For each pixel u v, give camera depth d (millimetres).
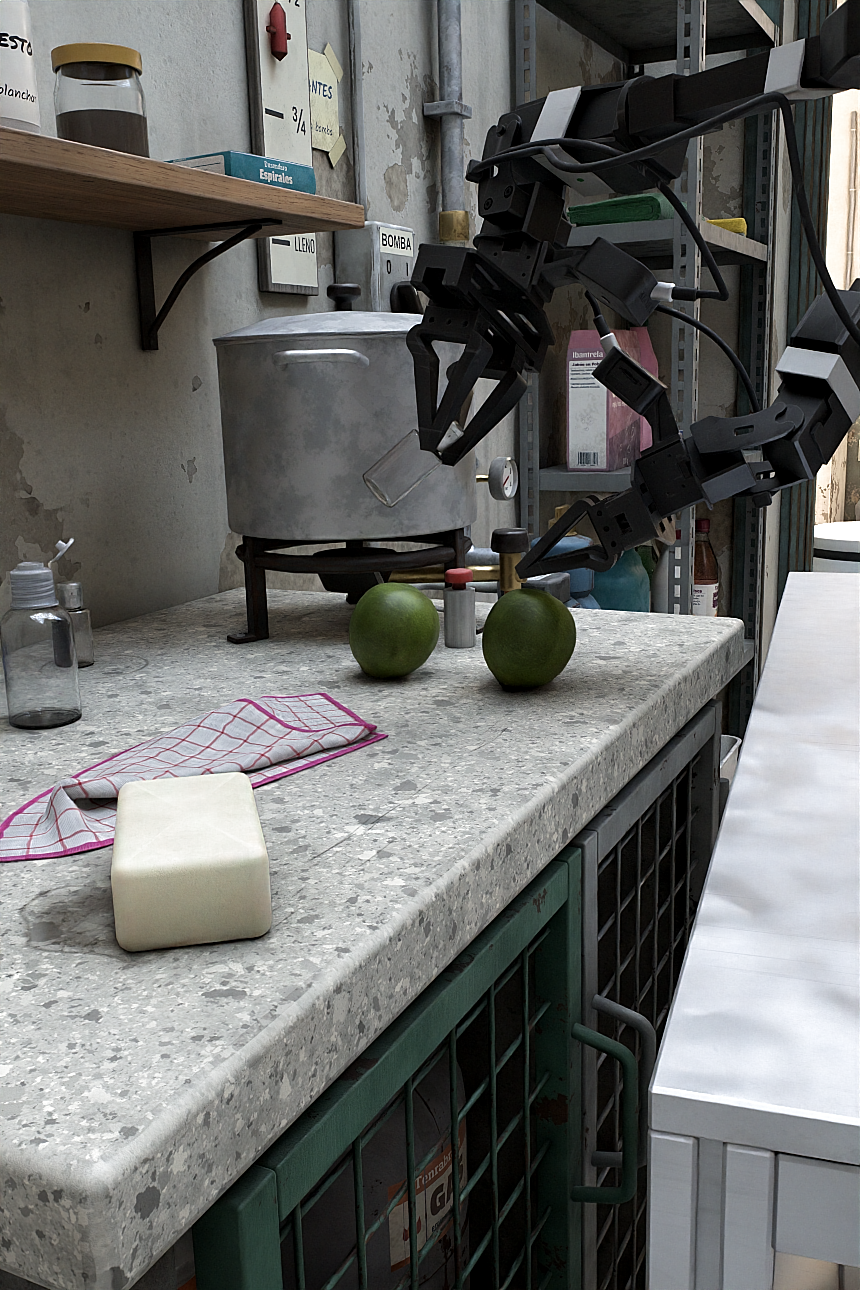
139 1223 381
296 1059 460
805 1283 1270
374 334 996
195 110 1269
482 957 629
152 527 1257
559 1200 797
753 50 2364
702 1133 388
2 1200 381
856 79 607
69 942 516
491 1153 691
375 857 597
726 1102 384
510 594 894
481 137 1895
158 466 1258
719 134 2440
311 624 1166
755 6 2144
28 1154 376
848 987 450
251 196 1047
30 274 1081
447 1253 1110
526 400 2074
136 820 543
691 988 452
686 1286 402
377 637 916
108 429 1187
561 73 2173
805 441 822
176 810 555
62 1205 368
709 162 2459
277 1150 472
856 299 820
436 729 809
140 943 500
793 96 643
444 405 774
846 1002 439
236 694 915
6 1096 405
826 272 634
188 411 1296
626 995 1204
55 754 779
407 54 1665
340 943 508
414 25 1676
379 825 640
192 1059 424
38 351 1097
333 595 1318
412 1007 576
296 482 1027
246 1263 446
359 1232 548
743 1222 390
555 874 724
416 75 1692
